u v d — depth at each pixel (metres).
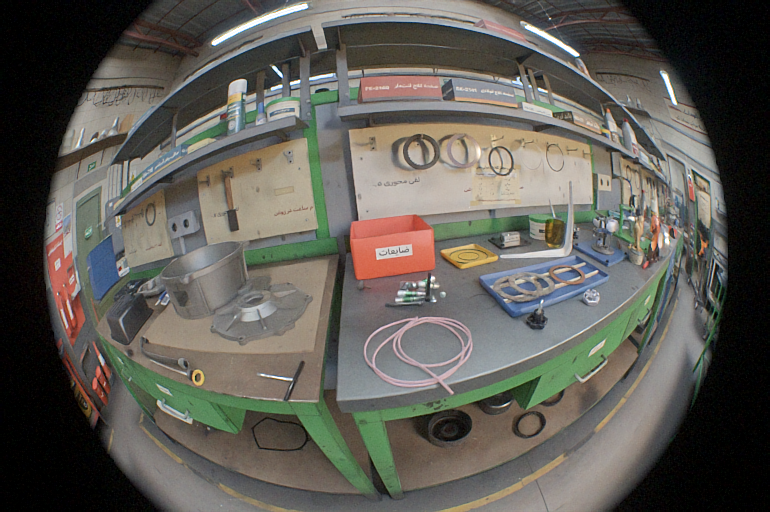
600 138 0.611
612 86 2.001
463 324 0.445
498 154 0.822
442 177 0.832
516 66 0.802
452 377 0.327
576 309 0.401
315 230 0.876
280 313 0.511
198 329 0.460
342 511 0.522
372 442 0.373
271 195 0.789
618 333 0.414
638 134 0.871
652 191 0.985
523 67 0.720
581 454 0.443
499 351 0.358
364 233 0.847
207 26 1.300
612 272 0.487
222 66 0.504
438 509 0.509
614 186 0.953
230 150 0.745
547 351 0.330
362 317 0.507
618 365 0.710
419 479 0.585
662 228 0.400
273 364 0.377
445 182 0.838
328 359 1.056
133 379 0.314
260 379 0.338
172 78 1.903
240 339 0.418
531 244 0.782
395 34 0.617
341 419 0.915
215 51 2.064
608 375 0.703
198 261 0.701
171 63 1.504
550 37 1.465
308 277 0.715
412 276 0.665
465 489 0.602
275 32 2.240
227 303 0.562
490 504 0.445
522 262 0.659
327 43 0.628
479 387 0.330
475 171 0.835
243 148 0.752
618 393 0.656
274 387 0.324
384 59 0.869
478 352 0.367
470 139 0.756
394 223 0.847
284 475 0.570
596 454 0.334
